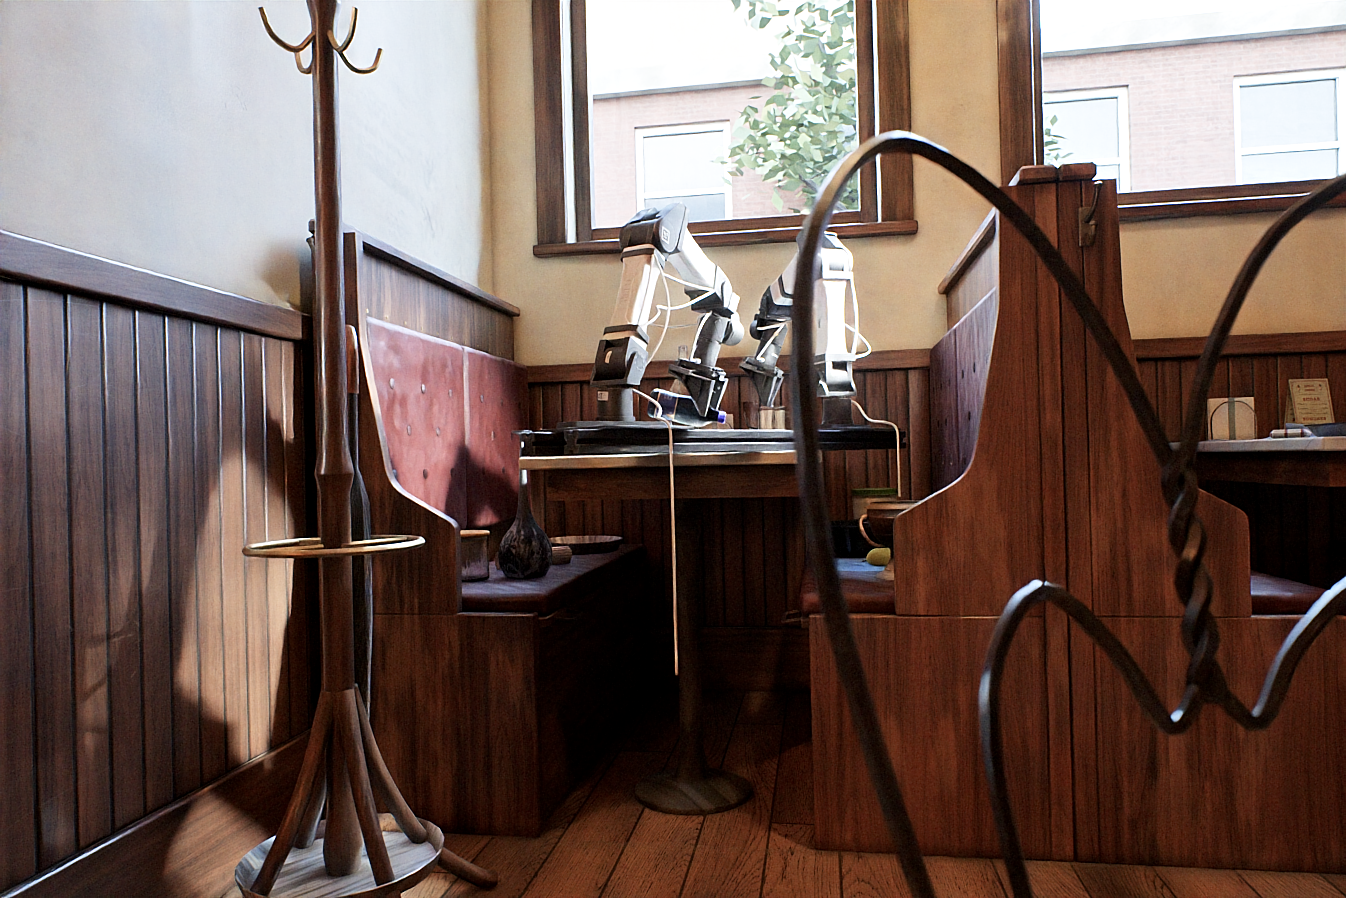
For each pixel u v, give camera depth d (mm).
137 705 1389
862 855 1651
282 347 1791
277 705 1743
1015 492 1618
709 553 2862
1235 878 1528
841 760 1668
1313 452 1657
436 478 2183
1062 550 1605
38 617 1218
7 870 1162
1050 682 1608
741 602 2845
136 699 1387
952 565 1636
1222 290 2621
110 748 1336
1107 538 1593
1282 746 1546
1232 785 1559
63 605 1258
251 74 1718
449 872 1503
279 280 1791
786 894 1511
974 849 1629
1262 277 2604
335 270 1356
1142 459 1583
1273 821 1549
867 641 1660
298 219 1863
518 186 2970
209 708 1550
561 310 2946
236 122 1670
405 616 1808
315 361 1841
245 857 1360
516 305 2971
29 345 1215
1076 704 1601
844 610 310
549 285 2952
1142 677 410
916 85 2762
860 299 2789
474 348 2606
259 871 1280
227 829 1568
